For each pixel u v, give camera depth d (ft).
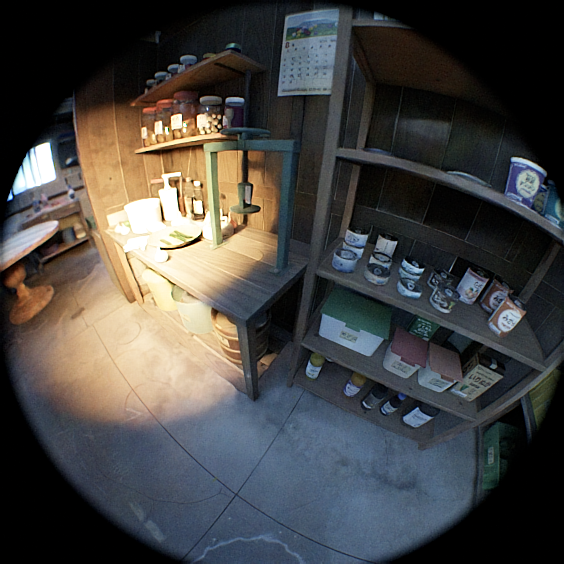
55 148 4.846
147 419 2.700
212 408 3.096
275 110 2.339
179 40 2.094
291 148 1.611
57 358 3.072
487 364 1.581
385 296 1.681
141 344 3.944
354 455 2.582
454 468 2.129
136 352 3.752
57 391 2.500
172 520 1.550
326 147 1.311
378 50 0.907
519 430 1.892
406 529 1.504
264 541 1.527
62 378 2.760
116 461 1.986
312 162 2.533
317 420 3.085
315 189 2.730
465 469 2.053
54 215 5.458
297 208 3.046
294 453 2.616
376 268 1.855
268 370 3.858
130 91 2.564
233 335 3.085
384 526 1.616
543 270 1.322
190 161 3.689
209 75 2.040
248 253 2.808
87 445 1.993
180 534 1.412
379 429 2.925
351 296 2.785
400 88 1.468
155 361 3.669
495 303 1.476
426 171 1.040
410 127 1.676
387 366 2.298
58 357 3.101
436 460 2.327
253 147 1.786
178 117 2.449
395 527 1.570
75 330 3.841
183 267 2.397
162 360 3.719
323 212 1.613
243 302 1.956
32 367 2.626
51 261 6.526
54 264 6.324
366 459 2.515
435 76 0.982
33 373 2.531
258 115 2.495
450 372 1.848
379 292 1.711
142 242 2.697
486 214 1.650
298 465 2.463
